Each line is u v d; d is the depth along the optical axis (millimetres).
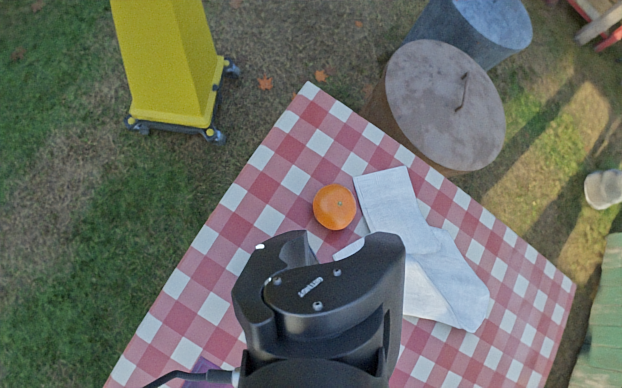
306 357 118
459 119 813
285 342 127
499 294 440
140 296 1115
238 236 375
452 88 826
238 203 383
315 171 413
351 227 409
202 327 345
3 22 1165
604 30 2032
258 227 383
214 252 365
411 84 818
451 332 411
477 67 908
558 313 462
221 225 374
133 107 1106
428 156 806
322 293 138
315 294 137
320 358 117
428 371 392
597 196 1676
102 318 1060
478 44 1028
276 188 397
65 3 1266
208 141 1220
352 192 419
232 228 376
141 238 1157
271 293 140
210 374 153
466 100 830
